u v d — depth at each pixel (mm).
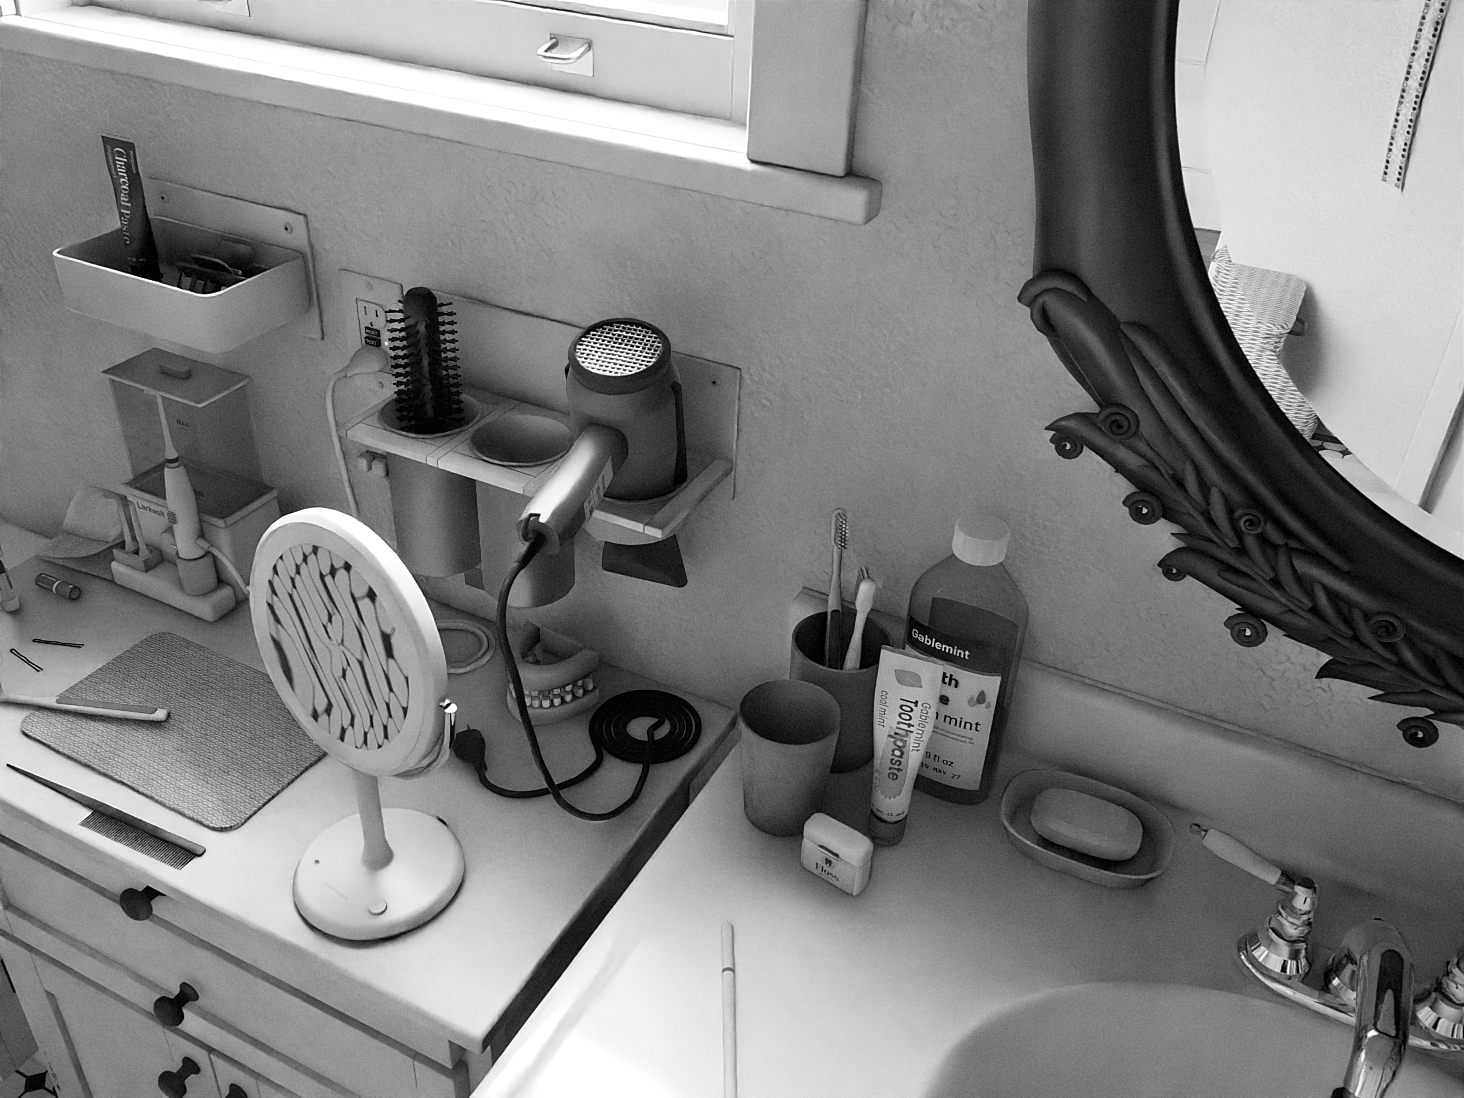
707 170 904
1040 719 1009
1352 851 937
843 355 960
